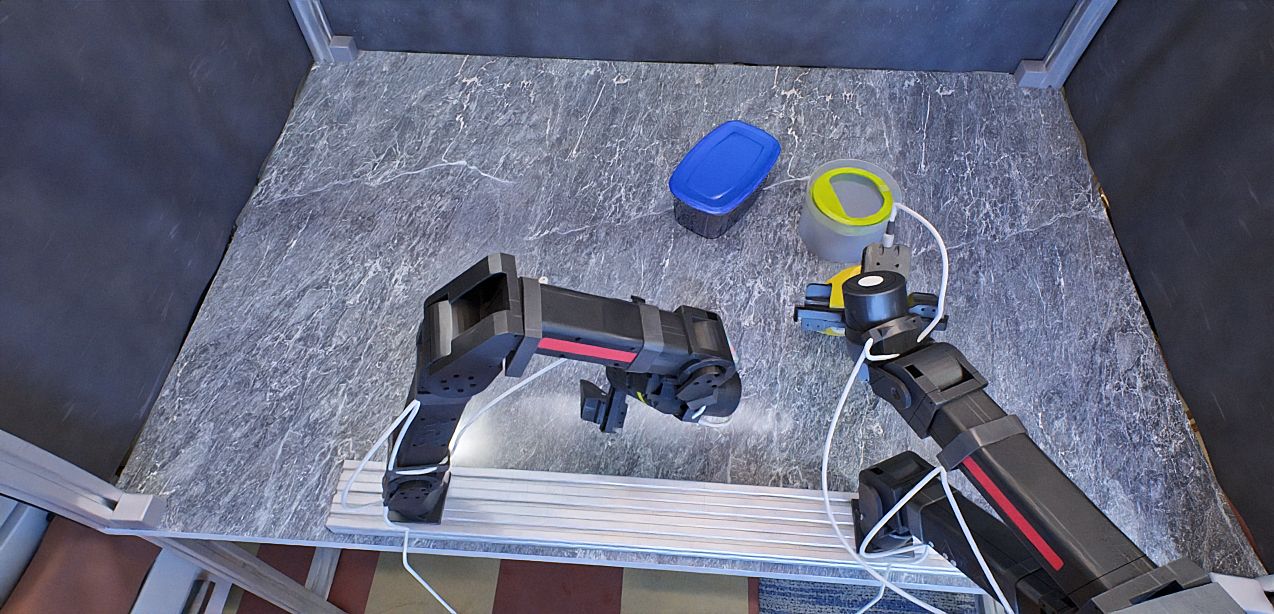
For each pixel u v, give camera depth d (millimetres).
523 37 1444
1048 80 1394
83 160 928
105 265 968
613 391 890
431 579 1758
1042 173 1292
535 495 953
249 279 1187
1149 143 1160
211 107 1170
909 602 1713
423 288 1173
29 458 825
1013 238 1214
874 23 1367
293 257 1210
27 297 856
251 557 1255
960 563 722
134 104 1008
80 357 930
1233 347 974
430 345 638
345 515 948
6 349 841
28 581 1114
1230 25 1041
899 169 1302
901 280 731
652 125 1372
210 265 1184
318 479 1001
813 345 1107
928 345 742
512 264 634
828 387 1068
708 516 941
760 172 1180
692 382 732
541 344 647
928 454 1010
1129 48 1222
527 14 1399
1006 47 1392
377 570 1771
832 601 1716
